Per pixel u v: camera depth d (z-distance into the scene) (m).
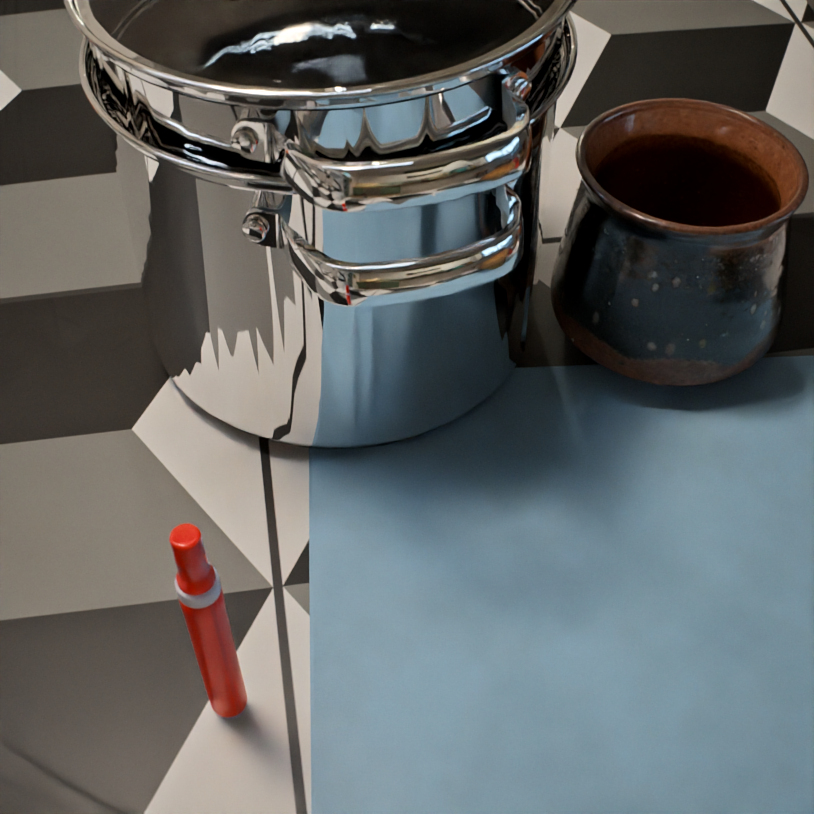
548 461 0.603
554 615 0.544
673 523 0.577
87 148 0.783
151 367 0.652
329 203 0.423
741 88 0.828
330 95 0.436
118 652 0.536
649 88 0.827
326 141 0.459
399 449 0.609
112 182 0.759
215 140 0.468
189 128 0.469
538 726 0.507
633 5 0.901
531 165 0.532
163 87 0.455
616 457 0.605
